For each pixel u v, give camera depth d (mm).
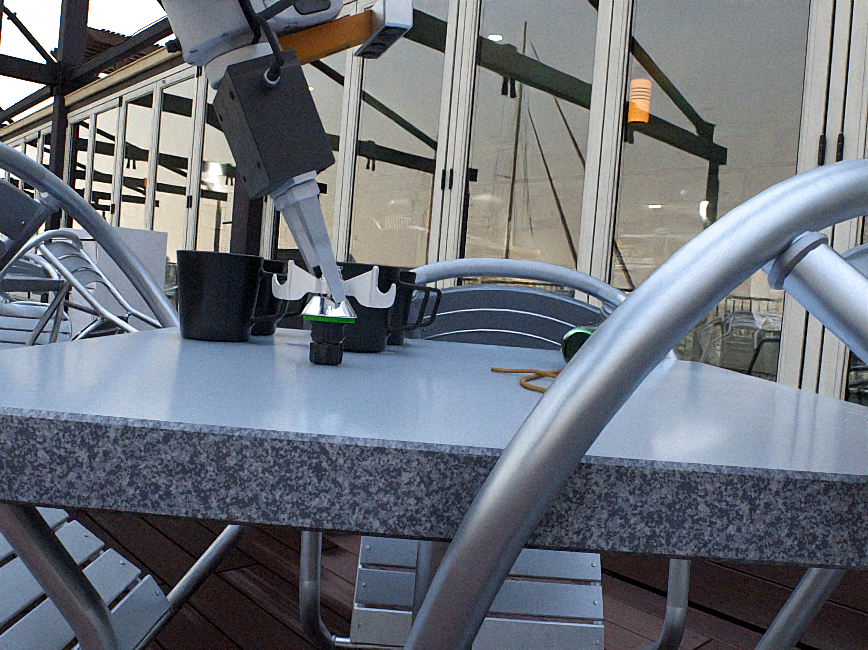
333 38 587
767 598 1830
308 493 324
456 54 3428
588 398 279
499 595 1170
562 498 324
